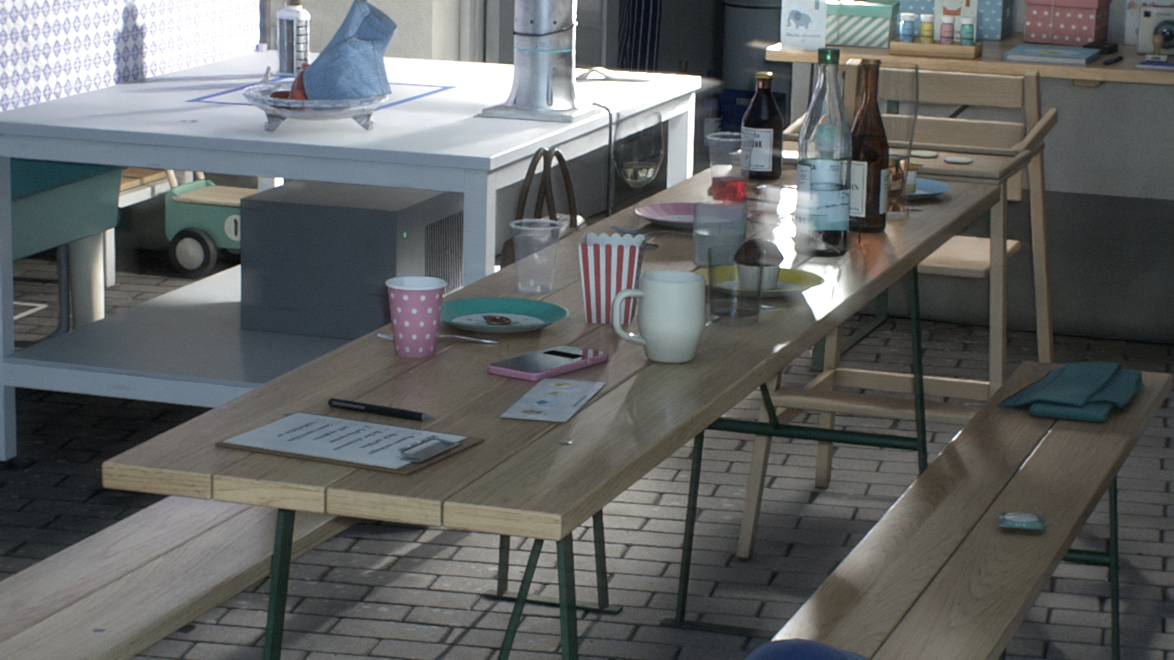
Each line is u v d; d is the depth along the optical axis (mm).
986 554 3699
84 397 6424
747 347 3531
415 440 3030
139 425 6185
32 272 7815
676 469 5922
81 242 6449
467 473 2920
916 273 4627
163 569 3560
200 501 3868
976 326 7379
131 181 7800
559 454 3003
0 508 5528
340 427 3078
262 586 5072
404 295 3412
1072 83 7207
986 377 6812
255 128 5611
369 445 3006
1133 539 5481
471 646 4777
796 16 6699
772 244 3871
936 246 4352
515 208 8257
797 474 5898
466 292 3829
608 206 5889
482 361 3425
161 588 3484
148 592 3467
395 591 5060
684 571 4861
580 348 3461
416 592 5056
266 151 5456
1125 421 4421
